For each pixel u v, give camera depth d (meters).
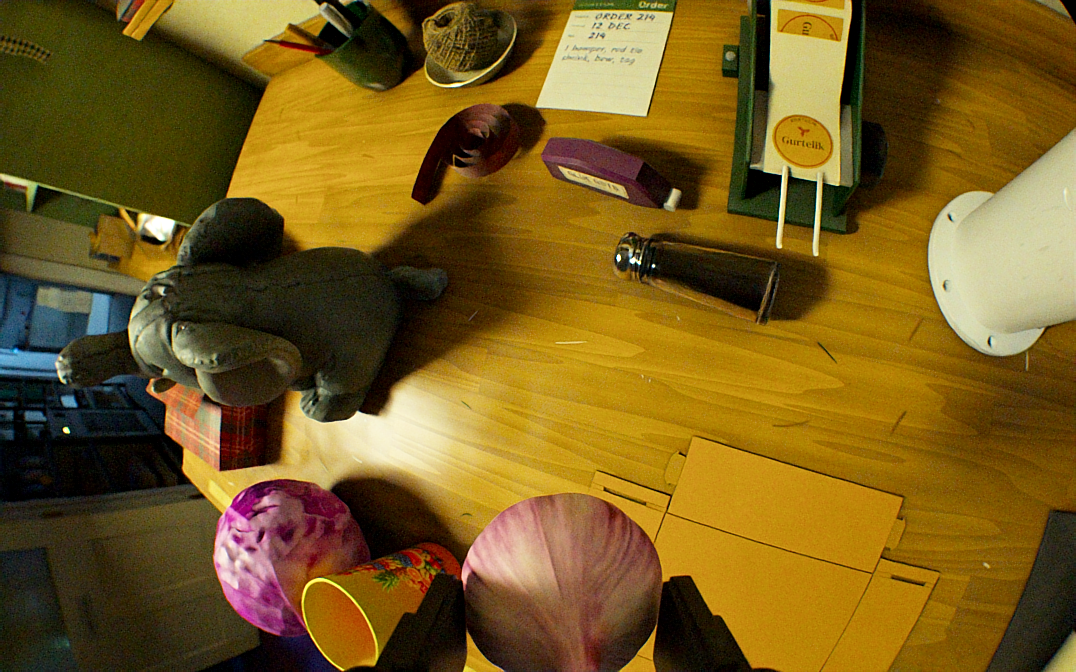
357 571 0.276
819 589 0.233
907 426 0.222
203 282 0.250
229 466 0.426
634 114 0.317
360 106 0.457
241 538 0.284
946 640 0.180
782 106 0.212
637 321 0.308
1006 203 0.135
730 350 0.280
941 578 0.194
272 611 0.273
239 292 0.263
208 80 0.548
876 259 0.238
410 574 0.299
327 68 0.504
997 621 0.160
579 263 0.329
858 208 0.244
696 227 0.294
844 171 0.197
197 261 0.255
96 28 0.323
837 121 0.198
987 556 0.177
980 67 0.185
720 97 0.289
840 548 0.231
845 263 0.248
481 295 0.362
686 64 0.301
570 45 0.345
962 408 0.203
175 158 0.548
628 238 0.280
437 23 0.335
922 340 0.221
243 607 0.269
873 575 0.218
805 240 0.261
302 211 0.480
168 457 2.226
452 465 0.362
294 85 0.537
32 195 0.460
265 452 0.478
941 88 0.207
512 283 0.351
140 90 0.442
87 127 0.383
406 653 0.070
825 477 0.243
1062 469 0.152
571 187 0.336
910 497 0.215
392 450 0.390
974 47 0.185
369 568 0.285
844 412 0.243
